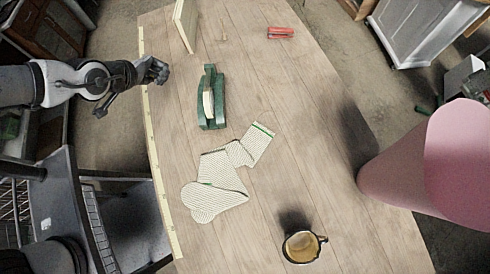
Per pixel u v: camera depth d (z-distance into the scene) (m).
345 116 0.637
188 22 0.670
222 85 0.613
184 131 0.614
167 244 0.981
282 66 0.712
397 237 0.484
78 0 2.153
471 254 1.007
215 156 0.570
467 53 1.812
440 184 0.366
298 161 0.580
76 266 0.329
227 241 0.491
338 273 0.453
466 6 0.940
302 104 0.653
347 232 0.498
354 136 0.610
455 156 0.348
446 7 0.967
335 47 1.733
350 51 1.720
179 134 0.610
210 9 0.844
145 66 0.380
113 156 1.323
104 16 1.979
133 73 0.342
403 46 1.456
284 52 0.739
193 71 0.704
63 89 0.212
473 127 0.298
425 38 1.211
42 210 0.403
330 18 1.896
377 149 0.592
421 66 1.581
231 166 0.566
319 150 0.592
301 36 0.774
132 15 1.950
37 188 0.426
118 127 1.416
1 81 0.137
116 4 2.064
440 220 1.133
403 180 0.280
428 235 1.099
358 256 0.469
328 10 1.949
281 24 0.801
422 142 0.242
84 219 0.417
